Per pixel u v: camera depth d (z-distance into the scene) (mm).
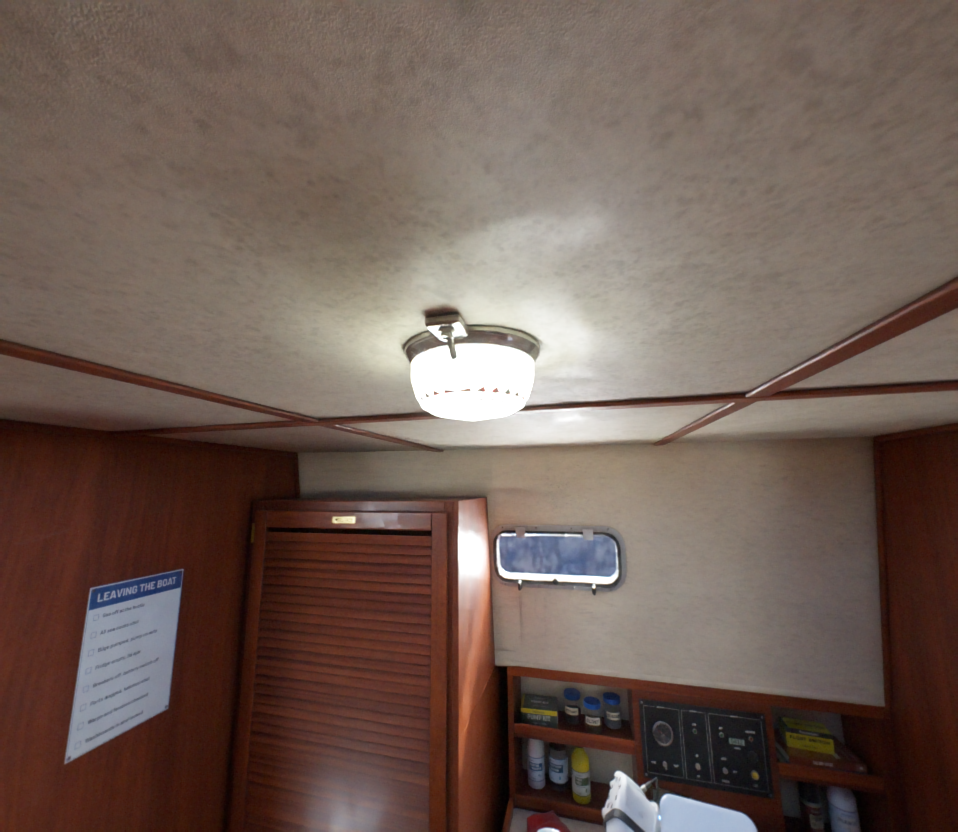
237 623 1205
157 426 828
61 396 552
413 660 1032
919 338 356
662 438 1125
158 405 617
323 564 1146
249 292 262
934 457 942
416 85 127
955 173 166
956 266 237
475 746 1124
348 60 120
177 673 1022
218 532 1157
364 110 136
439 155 154
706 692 1241
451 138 147
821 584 1160
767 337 350
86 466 854
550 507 1359
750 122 141
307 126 141
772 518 1189
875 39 115
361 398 580
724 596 1226
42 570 777
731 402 592
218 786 1118
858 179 168
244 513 1249
